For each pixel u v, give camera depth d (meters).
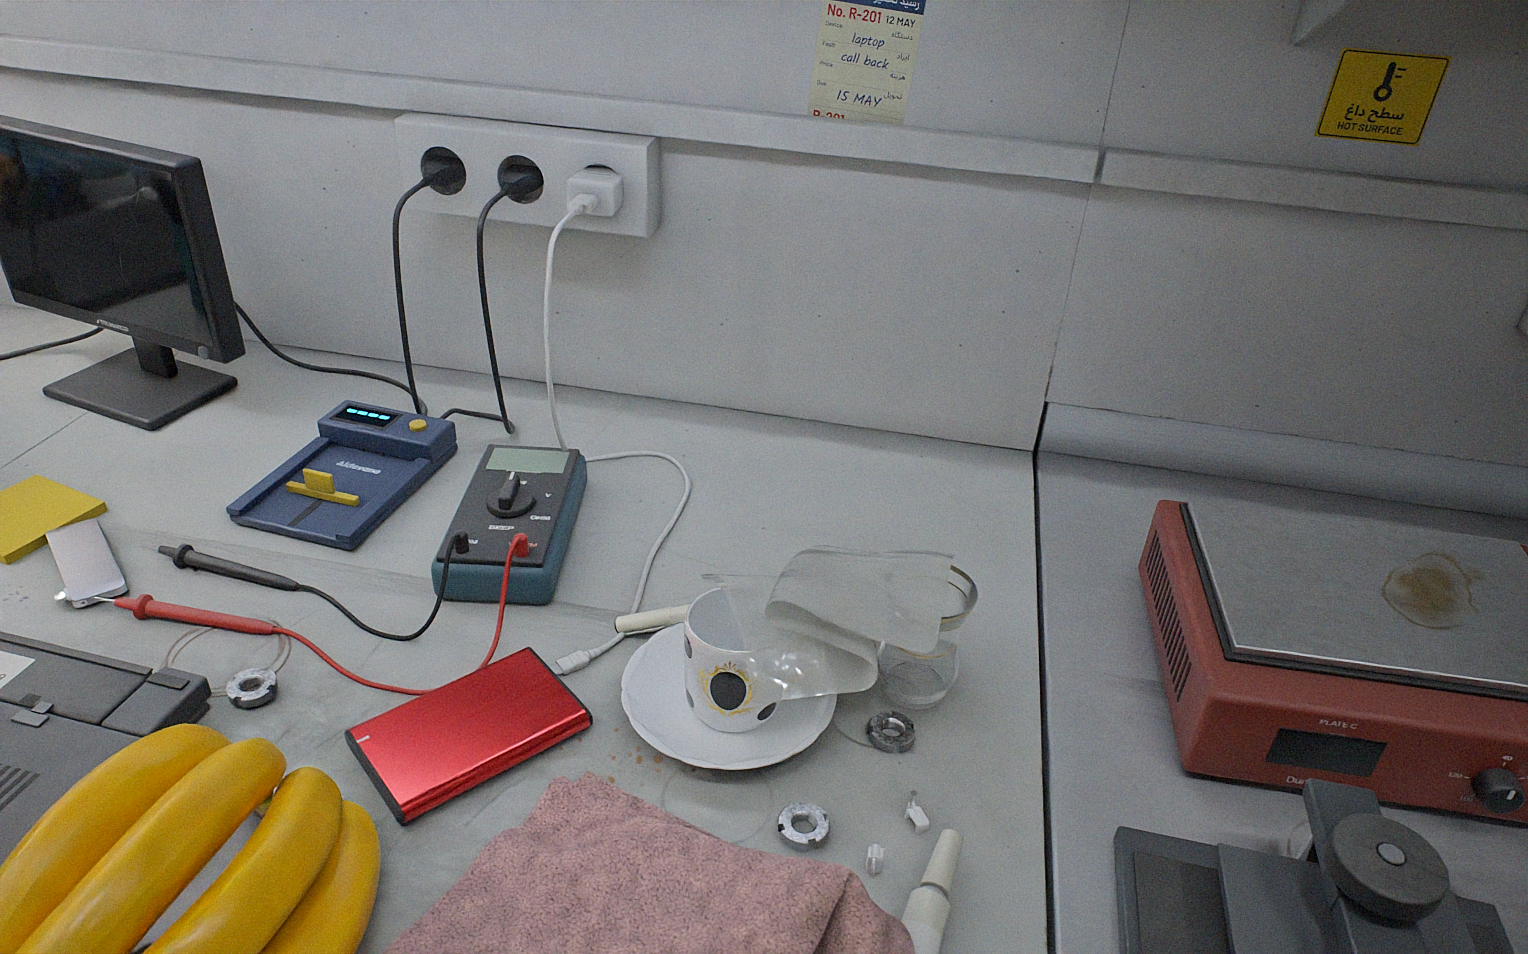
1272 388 0.850
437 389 0.961
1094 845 0.573
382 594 0.717
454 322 0.966
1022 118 0.779
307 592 0.714
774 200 0.848
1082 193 0.799
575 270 0.915
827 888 0.485
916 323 0.880
